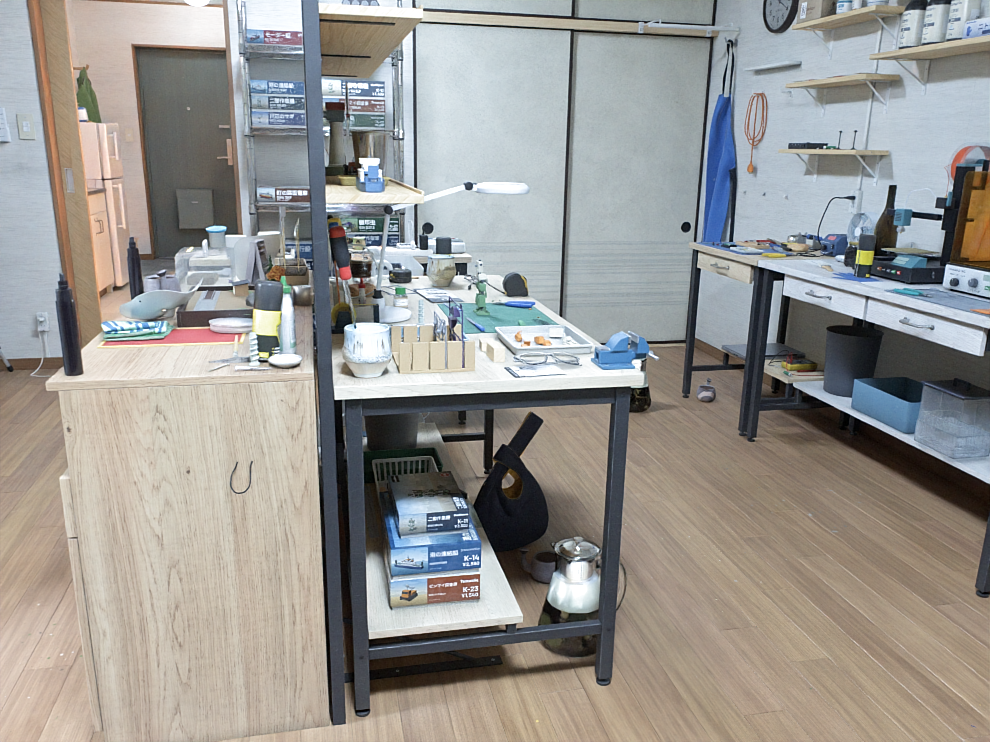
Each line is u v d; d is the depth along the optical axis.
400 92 3.934
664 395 3.974
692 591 2.207
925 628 2.055
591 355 1.742
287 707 1.637
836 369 3.153
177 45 7.761
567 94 4.460
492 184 2.020
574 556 1.869
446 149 4.401
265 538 1.530
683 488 2.880
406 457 2.354
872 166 3.339
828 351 3.181
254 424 1.467
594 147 4.601
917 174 3.094
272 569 1.550
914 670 1.886
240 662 1.588
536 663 1.886
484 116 4.397
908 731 1.686
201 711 1.598
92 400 1.396
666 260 4.879
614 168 4.658
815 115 3.698
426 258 3.254
